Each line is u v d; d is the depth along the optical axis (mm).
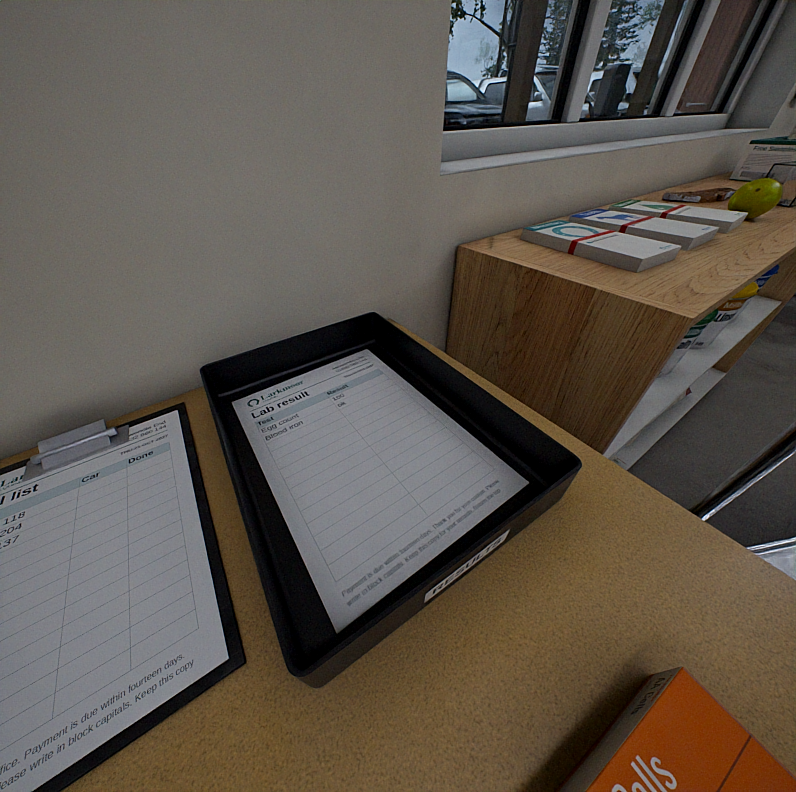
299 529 274
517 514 225
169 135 297
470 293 589
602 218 595
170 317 379
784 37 1017
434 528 269
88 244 306
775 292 1184
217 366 396
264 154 346
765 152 890
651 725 157
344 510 286
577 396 488
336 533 270
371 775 171
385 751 177
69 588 246
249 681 203
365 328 489
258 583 247
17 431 353
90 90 258
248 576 251
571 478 256
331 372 447
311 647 212
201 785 170
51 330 324
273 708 193
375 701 193
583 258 490
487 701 191
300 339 438
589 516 277
